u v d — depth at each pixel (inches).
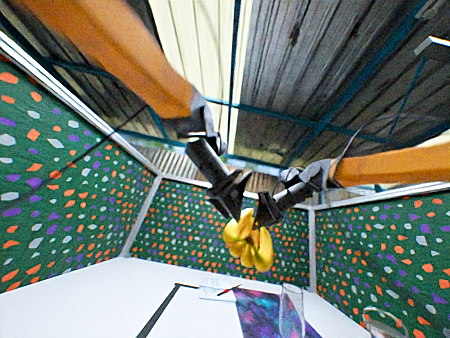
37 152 14.76
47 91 14.46
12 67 12.07
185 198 39.13
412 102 43.52
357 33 32.85
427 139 49.01
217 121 65.15
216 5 32.98
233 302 22.23
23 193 14.44
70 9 3.54
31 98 13.51
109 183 24.39
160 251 33.64
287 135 65.57
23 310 13.13
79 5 3.55
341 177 10.31
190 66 45.97
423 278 17.56
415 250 18.84
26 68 12.29
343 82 42.69
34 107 13.83
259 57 40.41
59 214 18.03
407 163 7.67
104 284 19.85
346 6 29.73
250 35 36.57
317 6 30.44
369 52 35.37
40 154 15.02
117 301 16.96
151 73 5.59
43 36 46.09
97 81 57.64
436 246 17.12
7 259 14.39
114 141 23.28
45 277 18.10
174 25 37.98
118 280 21.63
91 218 22.56
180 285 24.10
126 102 64.91
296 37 35.50
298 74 42.40
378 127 53.08
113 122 80.62
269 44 37.62
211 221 37.82
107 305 15.97
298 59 39.18
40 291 15.97
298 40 35.75
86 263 23.53
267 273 35.07
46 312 13.43
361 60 37.29
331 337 18.64
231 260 35.03
